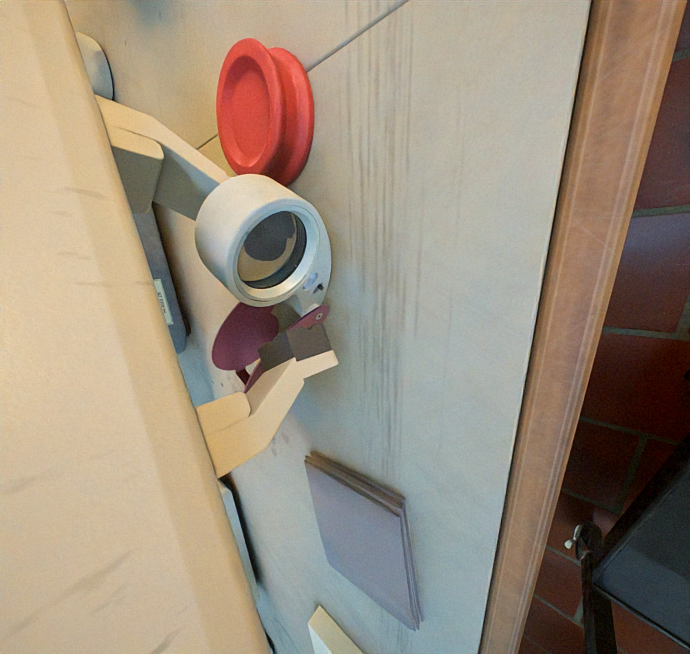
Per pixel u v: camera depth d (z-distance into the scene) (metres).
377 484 0.117
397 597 0.120
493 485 0.082
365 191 0.081
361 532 0.124
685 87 0.473
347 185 0.085
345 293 0.098
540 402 0.067
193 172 0.071
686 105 0.477
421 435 0.094
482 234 0.064
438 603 0.115
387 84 0.069
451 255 0.070
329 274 0.097
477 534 0.091
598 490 0.737
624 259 0.580
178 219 0.175
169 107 0.142
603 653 0.540
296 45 0.082
